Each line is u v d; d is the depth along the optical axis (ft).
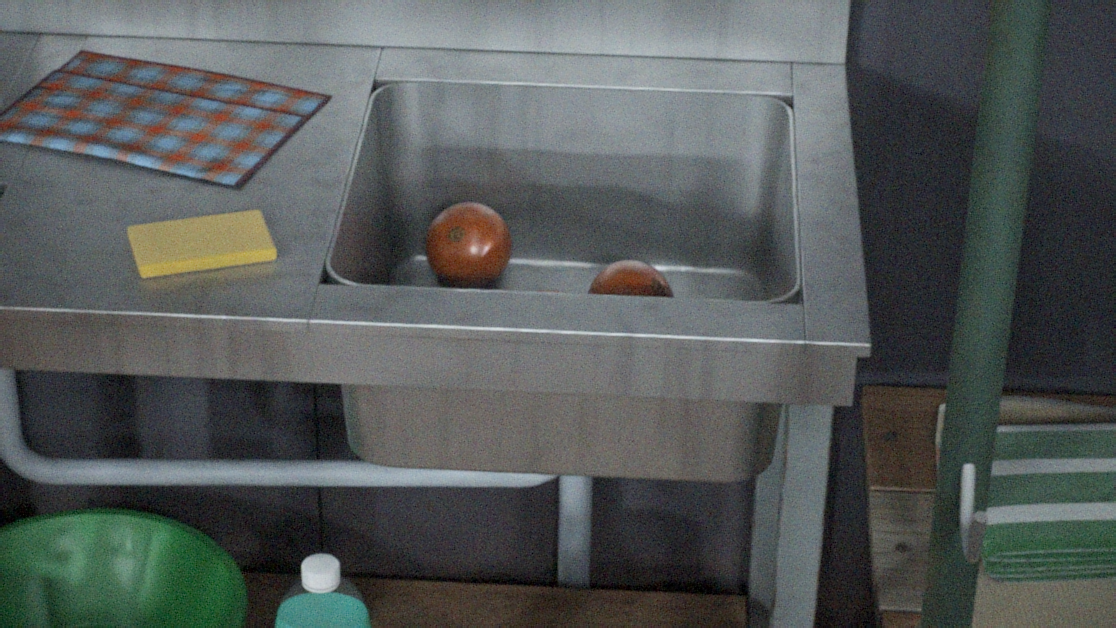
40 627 8.194
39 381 8.437
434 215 7.660
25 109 7.244
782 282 6.977
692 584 8.724
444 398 6.642
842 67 7.573
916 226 7.928
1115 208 7.852
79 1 7.627
